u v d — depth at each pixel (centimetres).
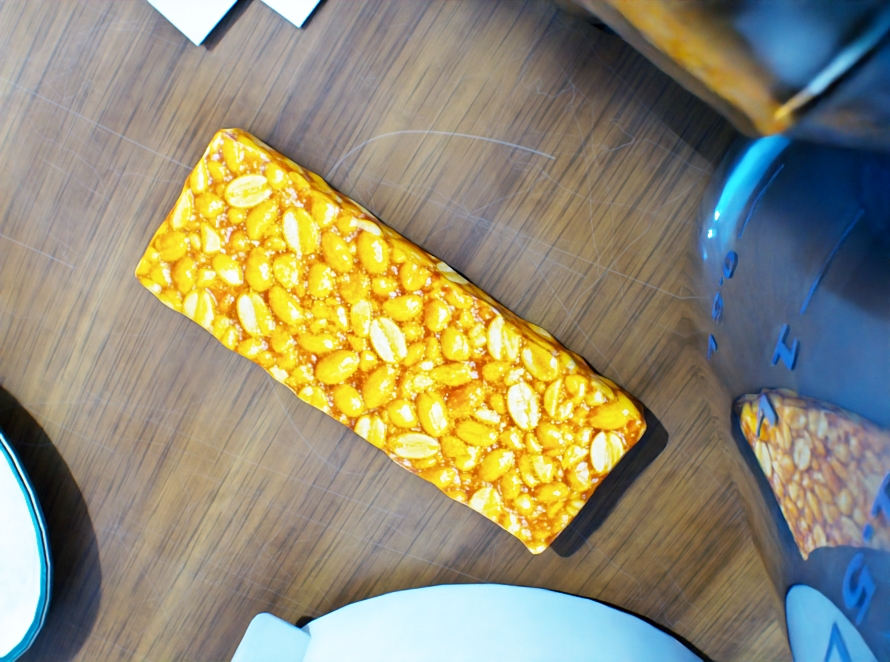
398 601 24.5
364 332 22.1
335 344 22.2
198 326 24.0
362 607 24.8
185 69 22.1
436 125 22.0
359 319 22.0
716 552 24.5
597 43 21.0
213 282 22.0
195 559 26.1
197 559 26.1
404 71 21.6
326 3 21.3
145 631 27.1
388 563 25.5
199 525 25.7
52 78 22.4
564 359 22.1
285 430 24.6
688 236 22.1
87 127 22.7
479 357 22.0
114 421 25.0
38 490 26.0
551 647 22.1
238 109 22.2
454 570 25.4
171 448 25.1
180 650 27.2
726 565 24.6
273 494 25.2
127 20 21.8
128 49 22.0
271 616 24.6
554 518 23.0
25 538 25.7
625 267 22.5
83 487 25.8
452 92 21.7
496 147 22.0
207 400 24.6
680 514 24.3
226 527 25.7
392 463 24.6
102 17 21.8
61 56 22.2
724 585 24.8
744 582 24.7
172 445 25.1
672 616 25.2
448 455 22.8
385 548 25.3
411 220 22.7
